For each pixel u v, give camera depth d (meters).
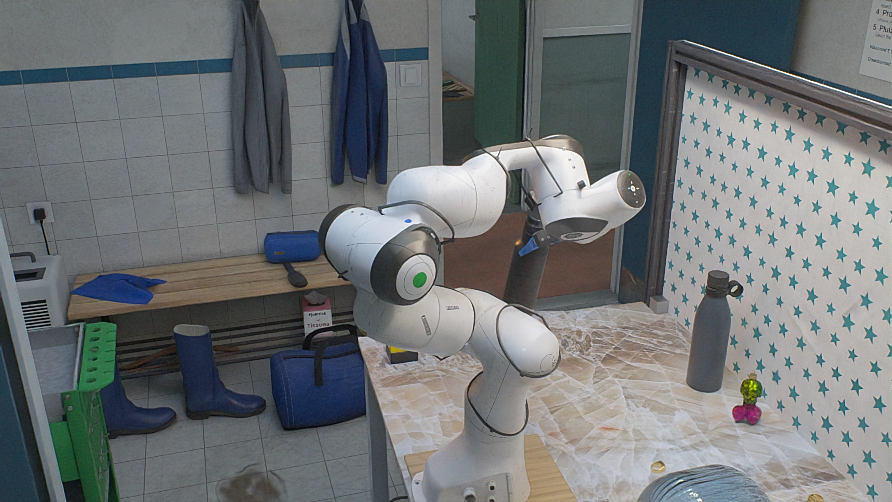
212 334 3.553
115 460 2.946
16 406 1.741
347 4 3.106
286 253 3.346
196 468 2.904
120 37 3.013
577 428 1.793
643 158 3.656
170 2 3.016
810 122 1.633
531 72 4.831
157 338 3.443
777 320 1.803
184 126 3.193
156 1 3.002
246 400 3.191
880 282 1.495
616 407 1.865
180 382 3.408
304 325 3.410
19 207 3.133
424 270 1.163
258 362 3.549
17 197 3.118
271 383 3.399
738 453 1.713
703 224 2.055
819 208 1.634
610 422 1.813
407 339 1.277
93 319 3.036
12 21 2.895
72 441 1.977
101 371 2.016
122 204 3.238
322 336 3.446
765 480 1.635
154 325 3.463
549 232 1.456
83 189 3.175
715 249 2.014
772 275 1.804
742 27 2.926
